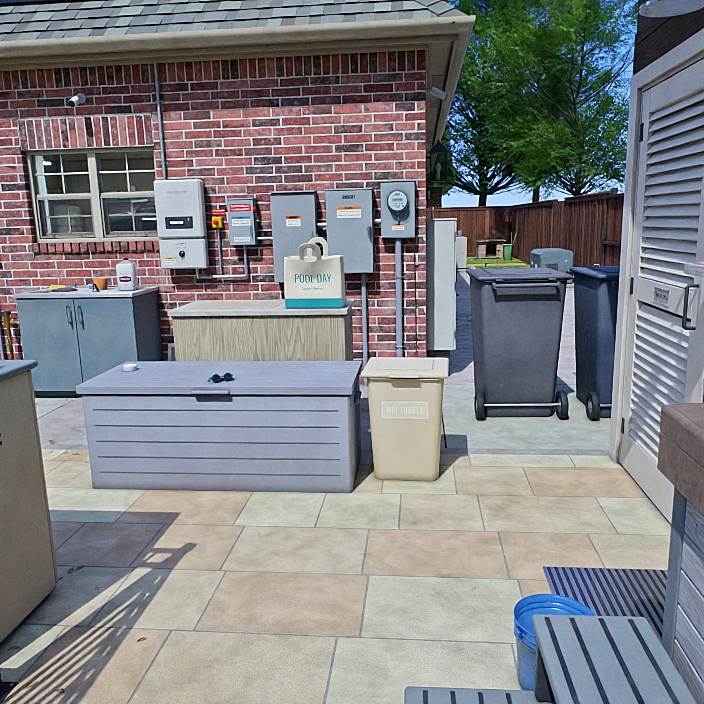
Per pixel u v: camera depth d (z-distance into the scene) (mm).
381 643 2187
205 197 5457
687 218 2816
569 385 5464
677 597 1521
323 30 4769
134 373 3667
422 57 5066
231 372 3633
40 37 5057
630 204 3431
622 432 3635
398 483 3510
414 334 5527
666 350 3059
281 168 5346
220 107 5294
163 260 5449
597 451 3917
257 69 5205
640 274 3364
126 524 3106
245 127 5308
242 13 5004
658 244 3124
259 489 3443
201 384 3377
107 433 3460
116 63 5277
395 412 3451
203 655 2148
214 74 5242
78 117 5421
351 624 2293
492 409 4622
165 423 3416
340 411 3310
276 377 3490
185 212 5332
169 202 5328
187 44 4912
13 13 5326
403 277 5433
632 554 2718
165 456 3456
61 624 2335
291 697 1948
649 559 2675
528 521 3036
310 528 3019
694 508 1415
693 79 2691
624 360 3604
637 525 2972
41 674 2075
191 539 2941
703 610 1373
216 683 2016
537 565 2651
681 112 2879
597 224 12065
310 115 5240
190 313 3995
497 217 23194
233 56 5179
